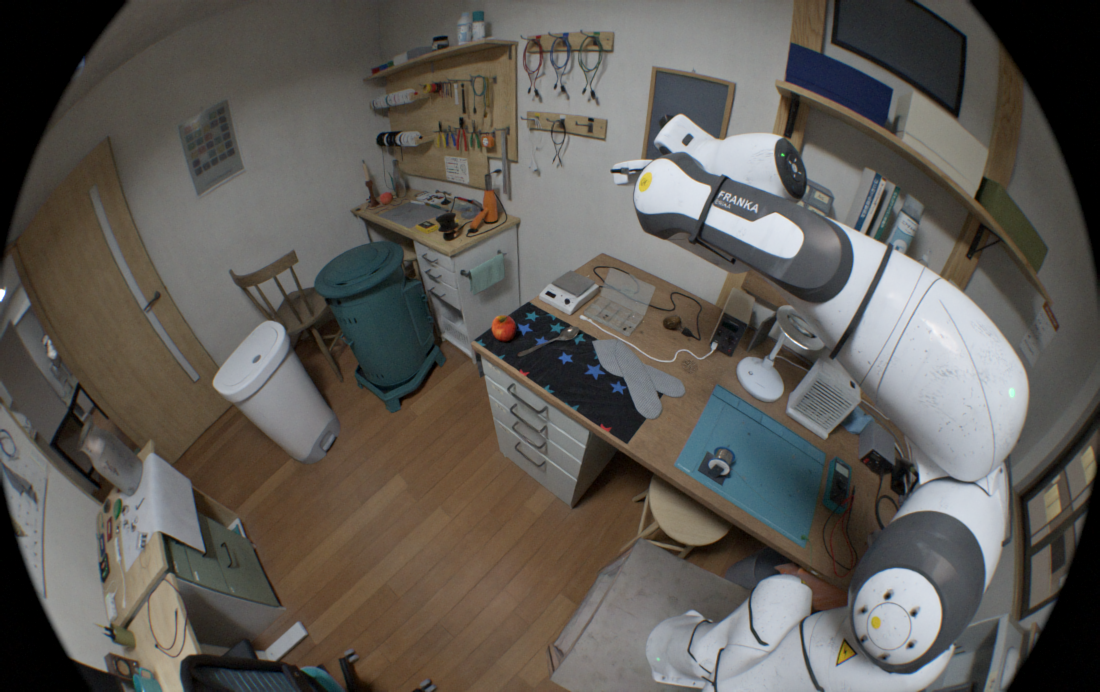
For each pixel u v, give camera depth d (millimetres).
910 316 107
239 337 1526
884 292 124
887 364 127
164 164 585
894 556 83
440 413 1628
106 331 549
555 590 1092
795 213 162
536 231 1504
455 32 948
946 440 83
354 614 937
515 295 1840
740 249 206
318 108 1210
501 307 1793
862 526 518
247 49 583
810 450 682
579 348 910
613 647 526
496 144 1267
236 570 725
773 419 749
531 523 1278
